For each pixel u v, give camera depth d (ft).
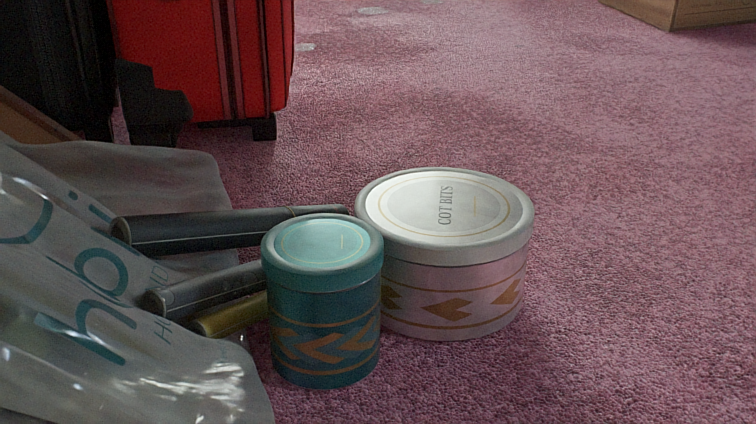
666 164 4.126
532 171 4.052
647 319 2.926
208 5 3.740
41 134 3.673
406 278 2.701
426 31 6.401
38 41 3.755
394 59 5.739
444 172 3.126
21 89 3.835
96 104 3.985
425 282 2.680
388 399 2.533
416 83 5.279
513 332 2.860
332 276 2.351
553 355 2.746
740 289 3.116
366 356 2.580
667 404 2.532
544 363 2.703
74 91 3.898
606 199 3.783
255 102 4.032
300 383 2.569
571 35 6.271
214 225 2.890
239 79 3.927
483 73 5.451
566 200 3.764
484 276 2.685
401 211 2.836
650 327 2.890
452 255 2.607
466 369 2.675
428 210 2.842
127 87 3.857
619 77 5.359
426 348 2.773
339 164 4.144
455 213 2.822
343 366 2.533
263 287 2.794
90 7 3.774
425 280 2.676
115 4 3.693
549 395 2.560
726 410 2.514
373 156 4.219
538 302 3.027
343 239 2.528
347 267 2.372
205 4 3.735
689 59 5.683
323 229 2.586
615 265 3.264
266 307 2.714
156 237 2.718
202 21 3.768
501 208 2.856
